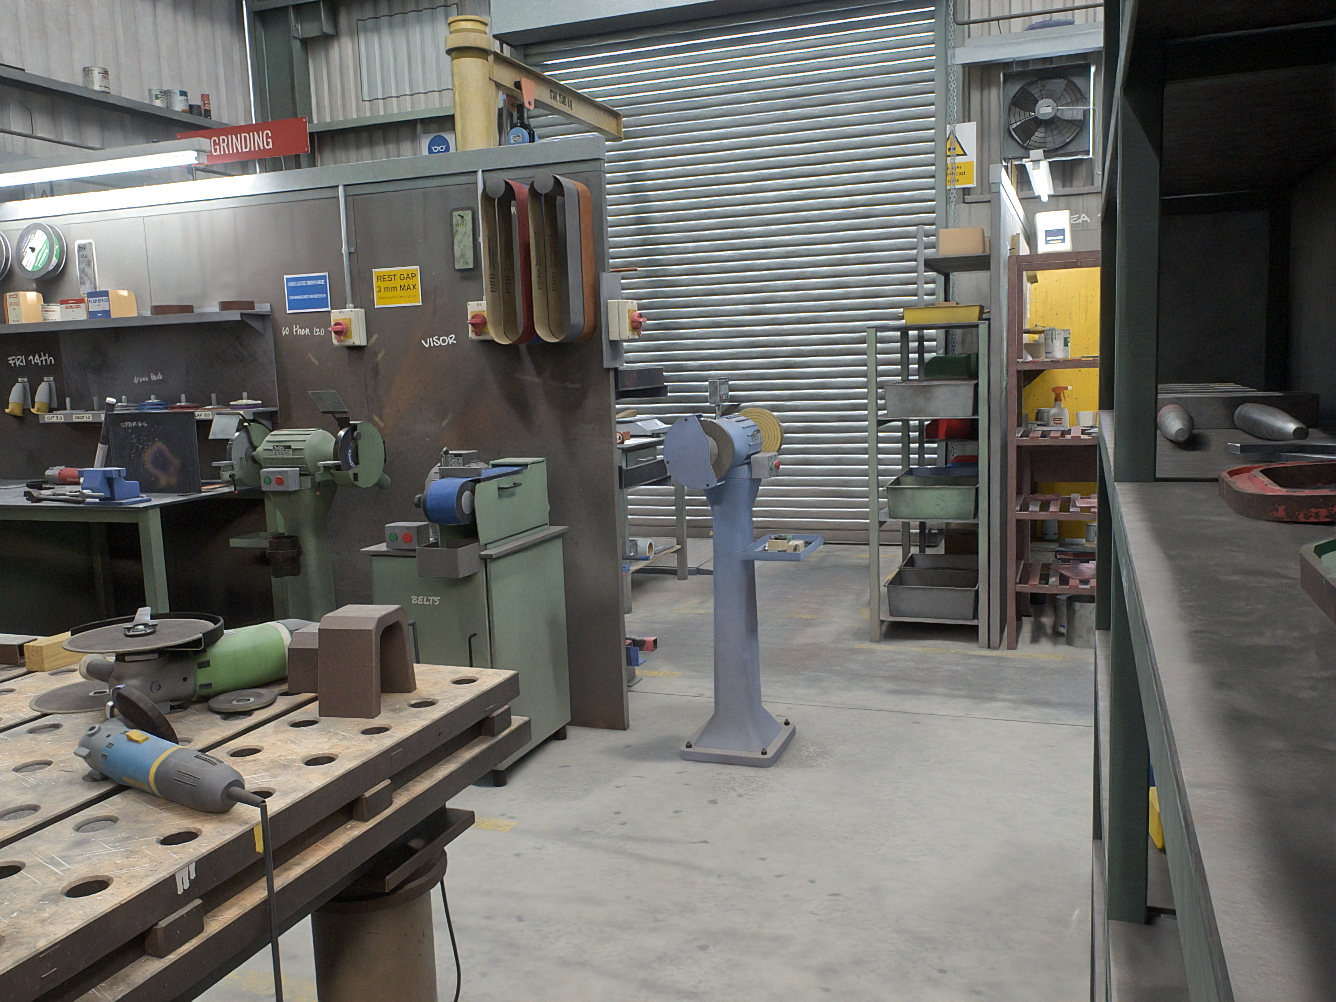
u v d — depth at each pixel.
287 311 4.246
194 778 1.327
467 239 3.928
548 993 2.349
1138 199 0.828
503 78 6.191
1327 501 0.626
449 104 8.582
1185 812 0.258
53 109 7.493
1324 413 1.412
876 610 5.047
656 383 4.306
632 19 7.487
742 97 7.518
